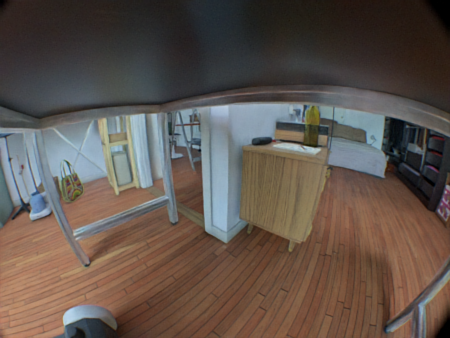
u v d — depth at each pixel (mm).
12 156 775
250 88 392
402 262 390
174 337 342
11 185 789
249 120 770
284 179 624
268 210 715
